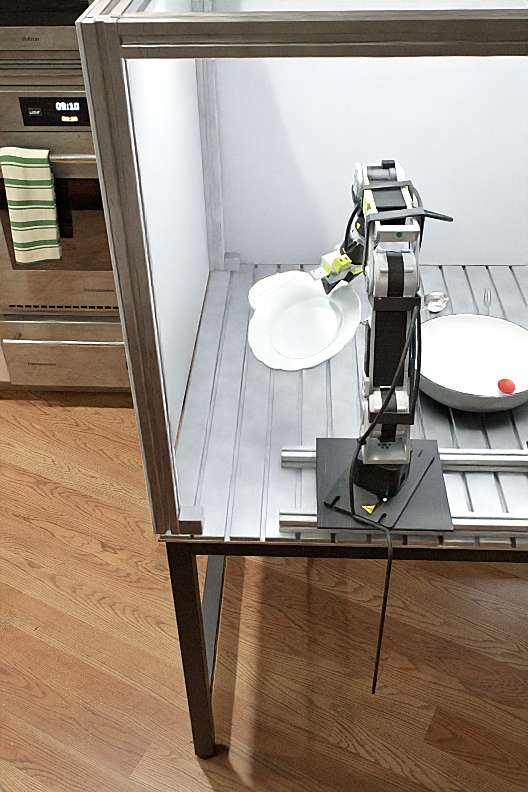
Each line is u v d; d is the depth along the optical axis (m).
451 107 1.837
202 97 1.810
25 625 2.172
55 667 2.068
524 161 1.908
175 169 1.510
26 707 1.980
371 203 1.261
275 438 1.559
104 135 0.933
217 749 1.885
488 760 1.852
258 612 2.191
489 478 1.460
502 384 1.617
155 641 2.124
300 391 1.695
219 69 1.809
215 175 1.925
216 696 1.994
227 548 1.395
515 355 1.725
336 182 1.963
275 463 1.502
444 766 1.843
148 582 2.280
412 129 1.873
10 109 2.201
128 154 0.946
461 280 2.027
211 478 1.474
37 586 2.276
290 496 1.433
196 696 1.698
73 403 2.940
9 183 2.235
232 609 2.201
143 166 1.207
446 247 2.059
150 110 1.256
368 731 1.913
